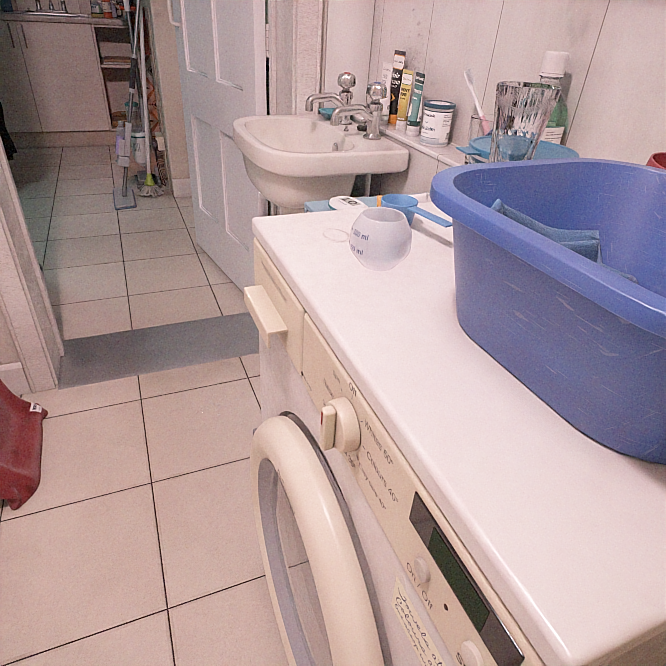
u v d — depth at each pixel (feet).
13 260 4.468
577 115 2.739
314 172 3.558
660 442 1.047
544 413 1.232
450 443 1.127
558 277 0.994
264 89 5.295
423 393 1.270
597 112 2.623
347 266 1.868
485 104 3.395
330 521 1.668
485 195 1.574
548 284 1.109
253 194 5.987
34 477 4.207
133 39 9.003
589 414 1.127
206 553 3.824
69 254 7.996
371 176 4.522
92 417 4.972
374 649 1.540
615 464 1.102
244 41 5.177
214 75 6.079
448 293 1.733
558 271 0.991
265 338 1.987
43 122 12.784
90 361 5.694
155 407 5.145
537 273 1.130
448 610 1.094
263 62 5.150
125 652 3.218
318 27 4.378
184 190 10.551
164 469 4.478
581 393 1.124
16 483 4.092
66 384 5.341
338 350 1.471
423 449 1.109
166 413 5.080
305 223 2.212
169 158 10.166
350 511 1.677
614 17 2.453
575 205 1.742
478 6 3.304
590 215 1.755
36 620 3.349
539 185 1.652
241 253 6.854
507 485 1.035
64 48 12.142
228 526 4.031
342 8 4.414
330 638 1.592
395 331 1.508
